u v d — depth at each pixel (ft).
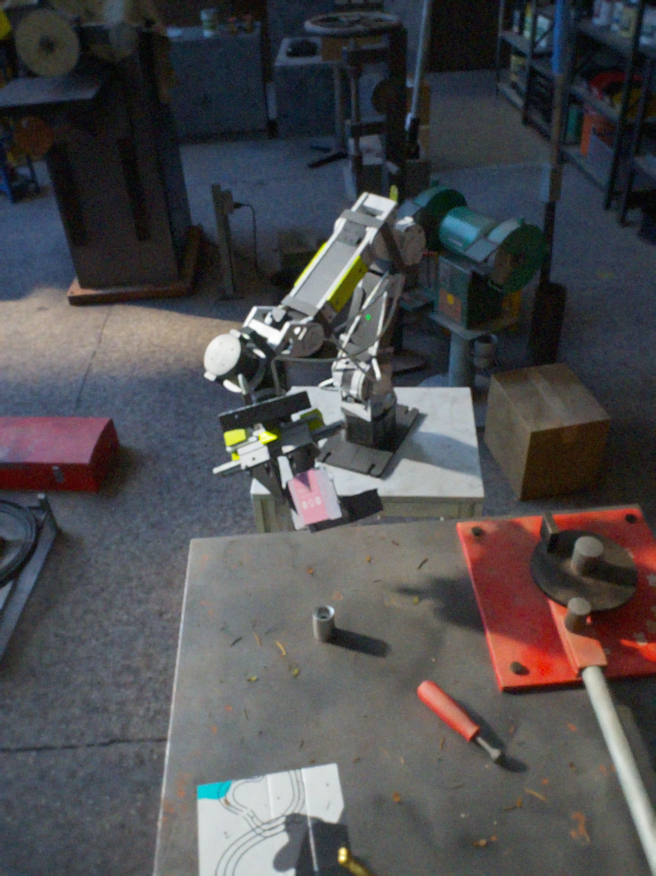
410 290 9.177
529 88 18.450
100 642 6.827
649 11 12.425
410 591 3.520
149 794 5.668
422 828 2.649
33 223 15.141
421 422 4.562
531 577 3.501
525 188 15.405
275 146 18.399
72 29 8.972
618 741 2.681
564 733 2.912
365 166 9.428
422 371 10.131
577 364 10.107
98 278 12.077
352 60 7.771
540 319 8.677
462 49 23.684
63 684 6.481
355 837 2.635
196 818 2.712
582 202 14.691
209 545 3.814
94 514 8.190
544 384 8.075
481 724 2.963
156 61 10.752
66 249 13.979
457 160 16.972
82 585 7.383
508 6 22.923
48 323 11.703
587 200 14.767
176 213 12.175
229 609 3.483
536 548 3.454
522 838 2.601
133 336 11.241
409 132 9.273
